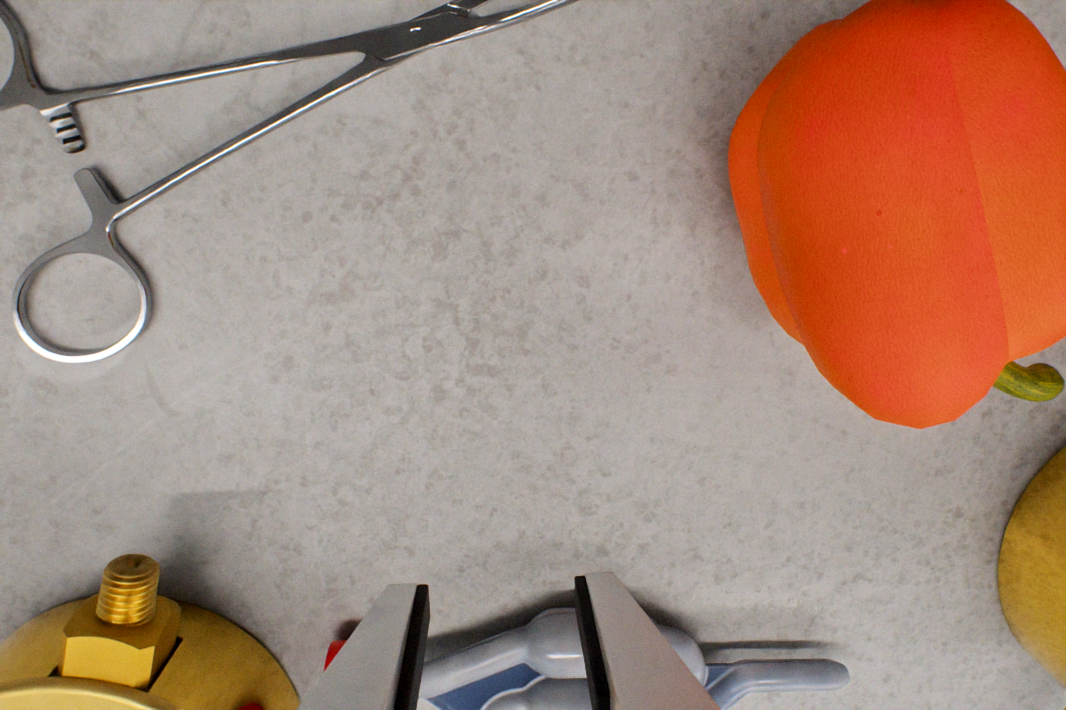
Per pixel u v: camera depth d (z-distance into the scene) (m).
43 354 0.210
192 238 0.209
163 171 0.205
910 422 0.165
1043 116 0.145
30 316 0.211
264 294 0.214
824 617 0.249
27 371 0.214
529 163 0.211
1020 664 0.258
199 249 0.210
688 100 0.210
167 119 0.202
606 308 0.221
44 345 0.210
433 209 0.212
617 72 0.207
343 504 0.230
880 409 0.166
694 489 0.236
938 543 0.246
